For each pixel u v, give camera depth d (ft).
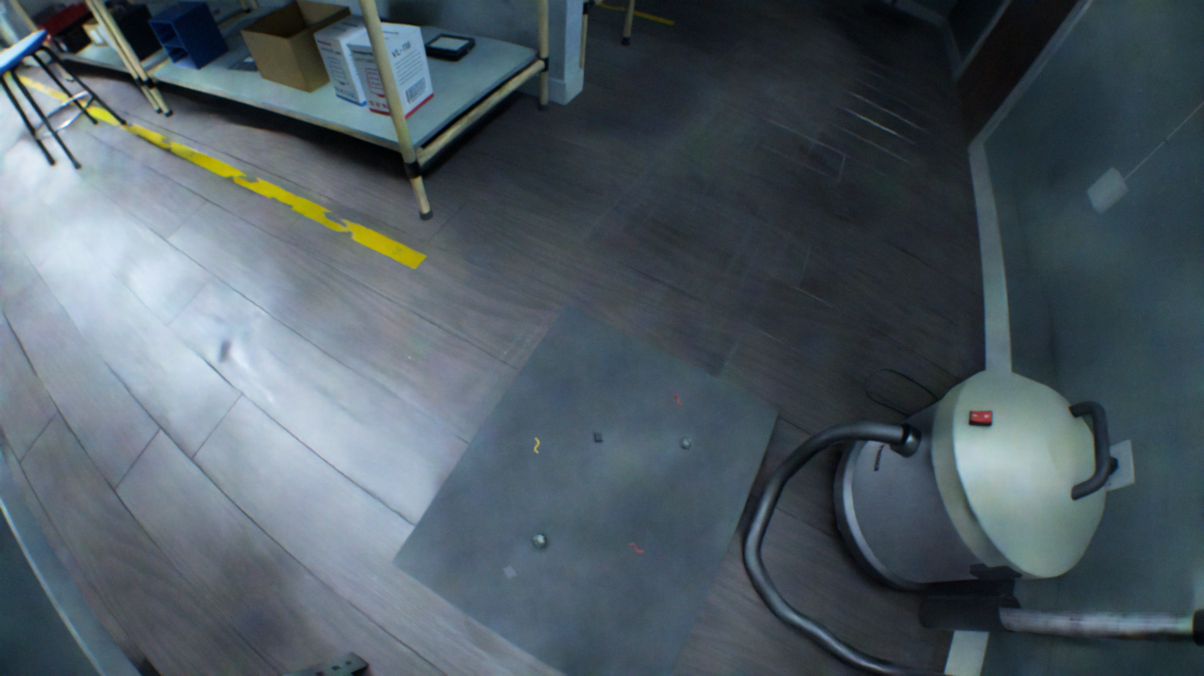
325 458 2.641
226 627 2.143
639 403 2.849
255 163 3.959
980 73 4.816
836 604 2.299
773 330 3.145
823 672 2.126
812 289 3.337
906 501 1.838
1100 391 1.841
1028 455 1.332
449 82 3.487
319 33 2.848
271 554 2.358
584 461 2.673
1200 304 1.250
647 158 3.977
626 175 3.849
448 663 2.155
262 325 3.070
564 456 2.684
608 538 2.473
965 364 3.074
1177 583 0.998
